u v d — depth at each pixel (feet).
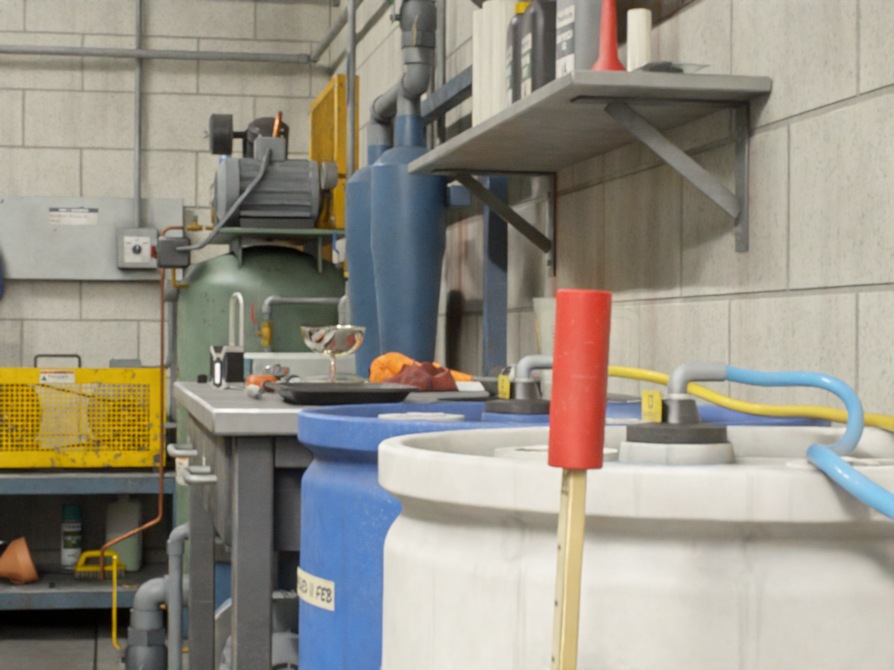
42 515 21.053
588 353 2.655
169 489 18.921
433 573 3.411
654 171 8.750
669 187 8.514
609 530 3.145
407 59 11.488
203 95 21.395
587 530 3.170
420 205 11.645
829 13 6.622
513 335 11.779
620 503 3.095
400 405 5.955
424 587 3.441
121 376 19.180
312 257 16.698
